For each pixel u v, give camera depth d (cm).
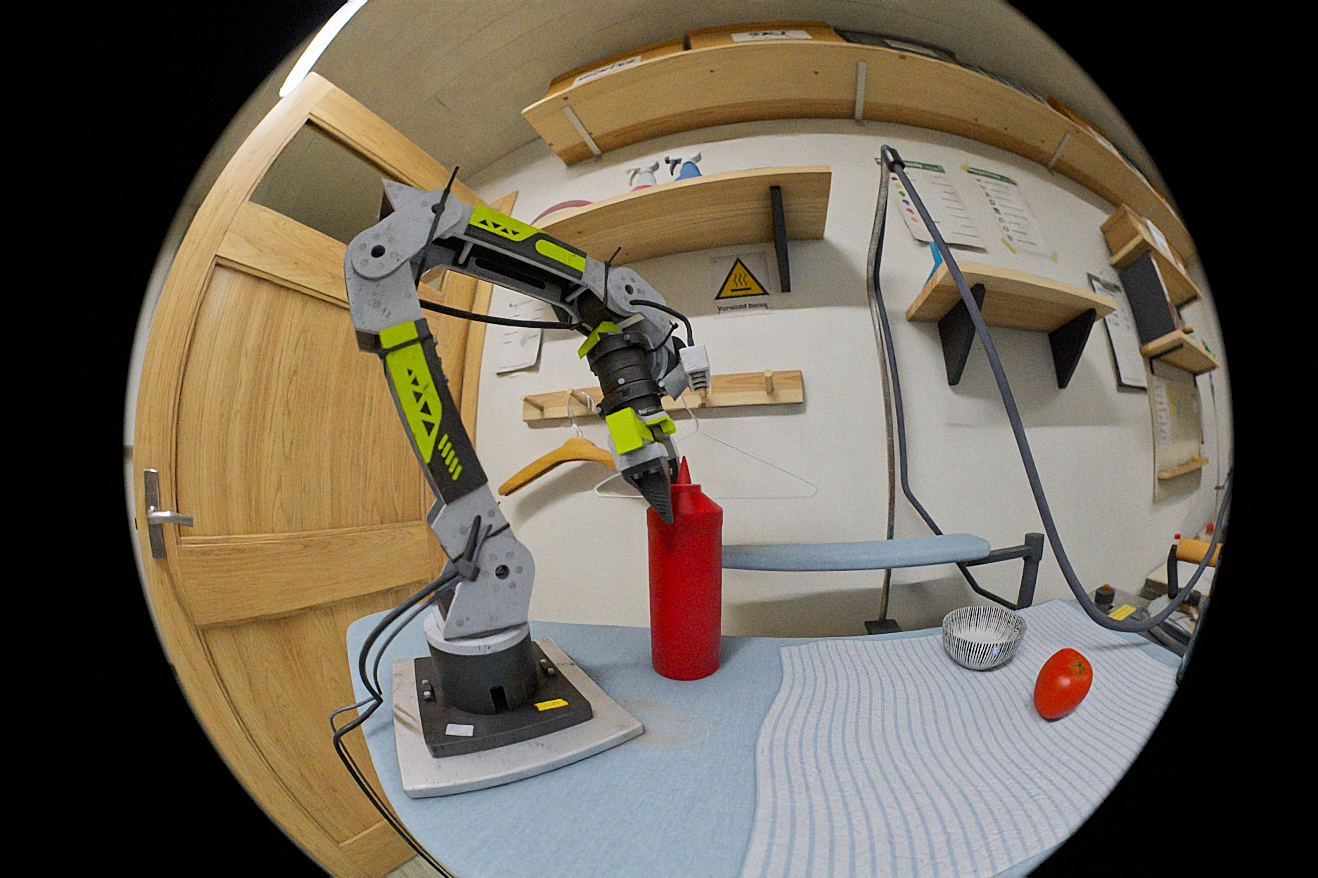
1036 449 43.2
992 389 47.3
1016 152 37.9
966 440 48.9
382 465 58.3
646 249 65.1
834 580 54.7
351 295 14.3
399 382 17.4
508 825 9.4
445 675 17.8
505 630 22.4
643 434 29.0
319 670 30.1
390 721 14.8
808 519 57.0
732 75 48.4
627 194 49.1
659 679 30.0
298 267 29.8
